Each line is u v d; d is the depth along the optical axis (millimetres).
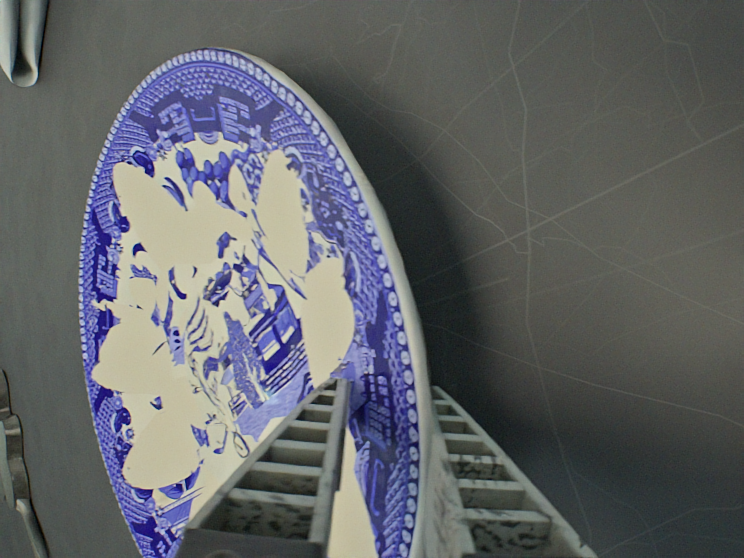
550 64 112
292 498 81
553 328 116
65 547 425
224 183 175
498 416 127
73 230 332
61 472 406
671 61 95
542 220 116
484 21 122
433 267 138
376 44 145
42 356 413
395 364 114
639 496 105
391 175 145
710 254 93
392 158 144
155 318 226
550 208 115
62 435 392
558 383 116
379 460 124
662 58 96
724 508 94
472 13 124
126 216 219
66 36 326
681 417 98
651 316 101
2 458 514
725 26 88
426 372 107
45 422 426
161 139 190
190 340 212
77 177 321
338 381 133
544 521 79
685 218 96
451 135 131
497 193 123
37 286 407
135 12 251
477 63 124
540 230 117
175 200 200
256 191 162
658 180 99
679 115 95
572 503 115
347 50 153
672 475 100
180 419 219
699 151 93
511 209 121
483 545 81
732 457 92
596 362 110
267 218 162
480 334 129
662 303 100
